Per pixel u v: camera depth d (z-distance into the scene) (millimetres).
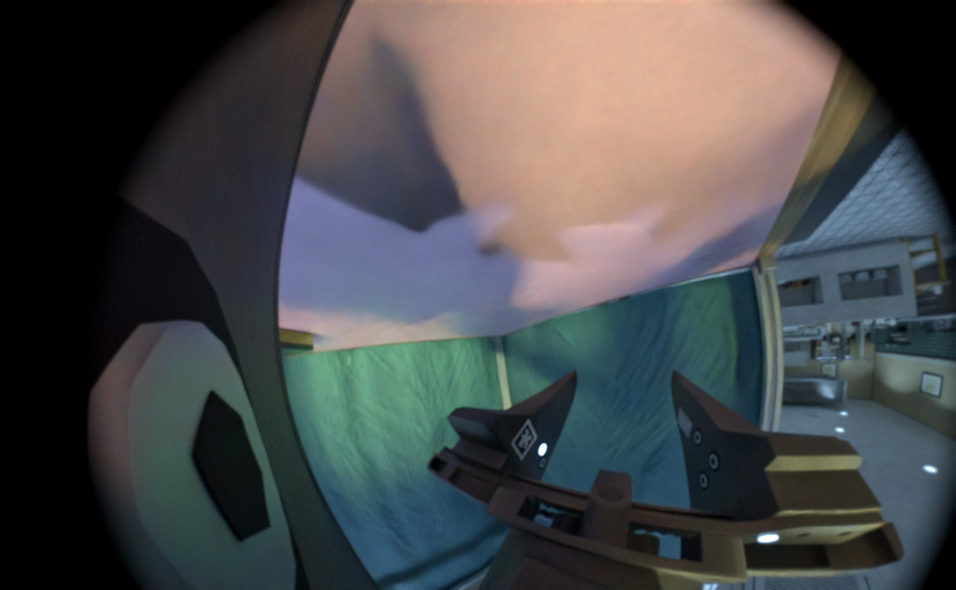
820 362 2114
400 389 459
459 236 102
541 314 381
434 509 487
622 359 333
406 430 463
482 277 172
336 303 139
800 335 1691
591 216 94
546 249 134
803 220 50
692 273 177
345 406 362
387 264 110
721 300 182
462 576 510
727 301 177
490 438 67
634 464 328
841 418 1008
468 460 74
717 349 197
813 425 1248
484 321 376
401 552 394
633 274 191
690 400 69
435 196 66
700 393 66
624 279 208
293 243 55
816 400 1519
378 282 131
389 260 106
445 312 266
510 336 626
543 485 62
